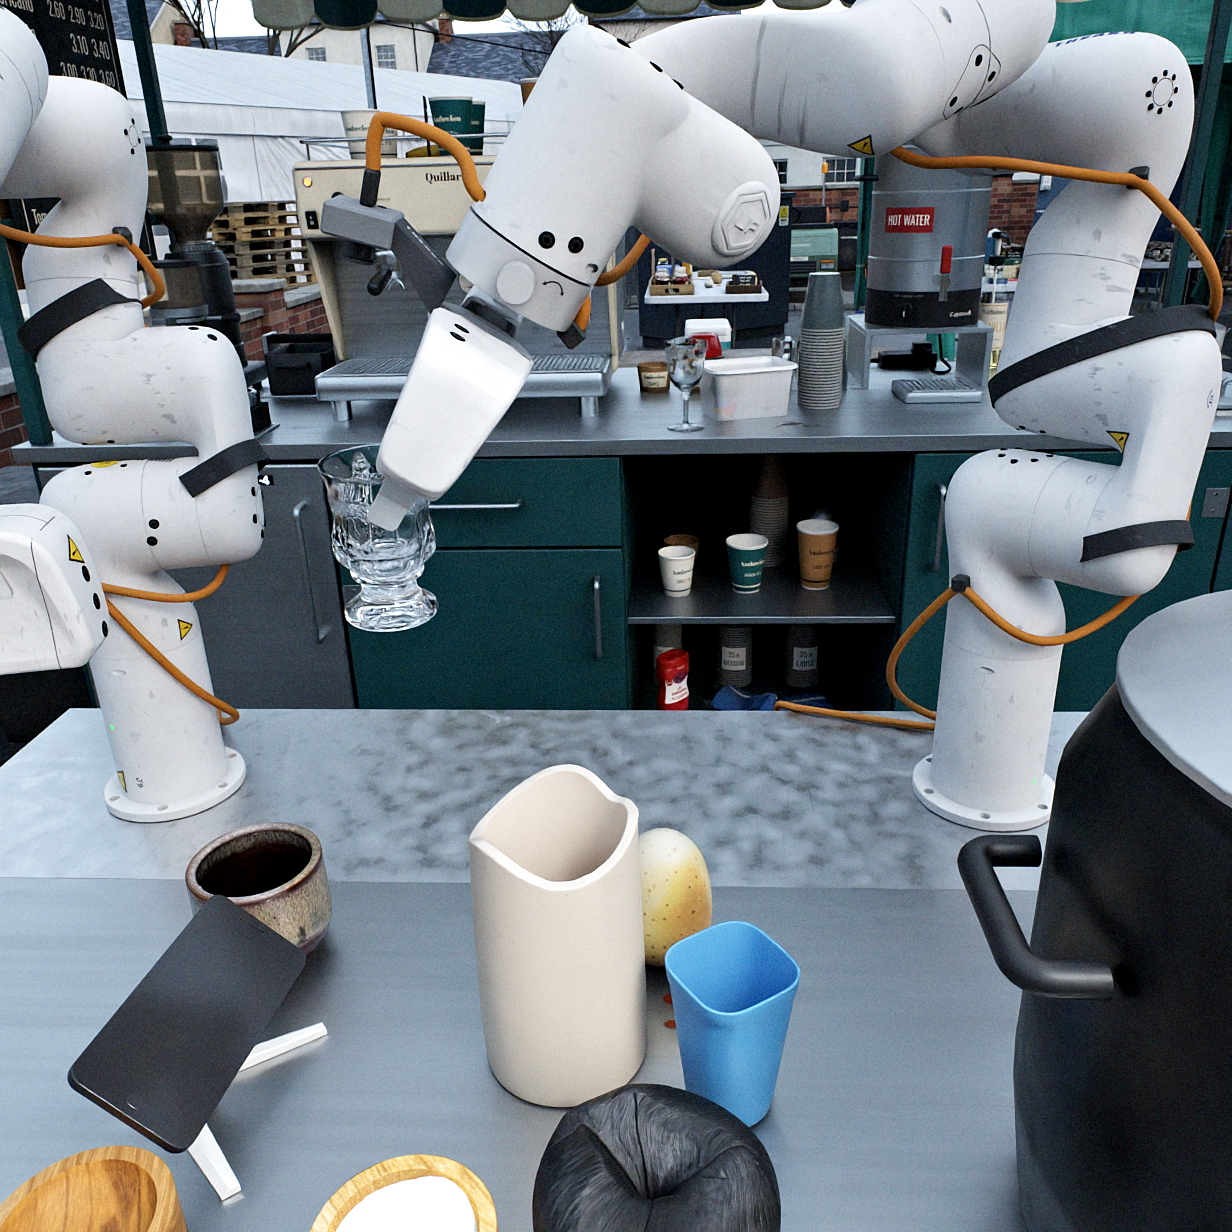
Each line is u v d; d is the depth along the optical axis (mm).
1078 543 750
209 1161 563
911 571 1983
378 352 2280
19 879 813
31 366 1962
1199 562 1945
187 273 2326
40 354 823
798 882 817
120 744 912
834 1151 566
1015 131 736
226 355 850
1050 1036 437
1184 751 360
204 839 894
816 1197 540
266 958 645
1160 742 371
